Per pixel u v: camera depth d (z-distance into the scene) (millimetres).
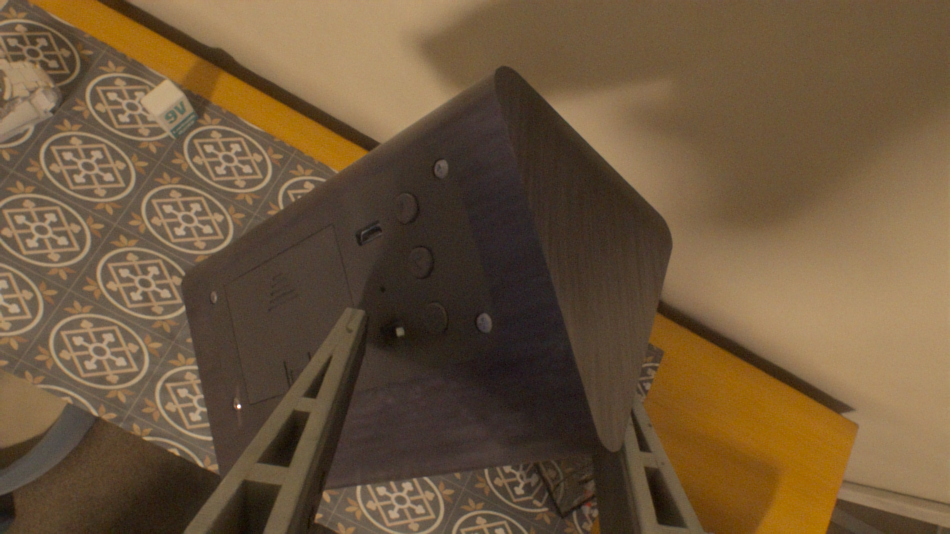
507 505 479
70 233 446
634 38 263
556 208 114
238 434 171
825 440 548
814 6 208
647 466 104
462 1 295
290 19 395
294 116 496
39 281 436
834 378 528
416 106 425
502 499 479
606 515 107
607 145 354
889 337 408
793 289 410
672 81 277
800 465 539
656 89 287
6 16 462
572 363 103
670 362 529
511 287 110
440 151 119
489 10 292
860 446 687
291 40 423
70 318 436
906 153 250
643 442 110
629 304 126
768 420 539
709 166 325
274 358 158
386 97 435
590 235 122
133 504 1319
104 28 476
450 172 118
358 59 402
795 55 231
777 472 533
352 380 118
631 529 94
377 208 131
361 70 414
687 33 246
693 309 536
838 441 551
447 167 118
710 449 523
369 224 133
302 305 149
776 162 295
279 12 393
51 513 1284
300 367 152
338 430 110
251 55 481
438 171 120
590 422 102
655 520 94
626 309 124
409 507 463
